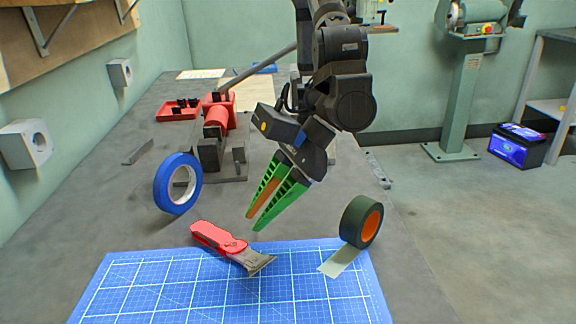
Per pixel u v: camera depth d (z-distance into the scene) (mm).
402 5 2396
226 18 2355
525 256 1773
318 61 485
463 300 1563
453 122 2568
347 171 821
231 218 686
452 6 2168
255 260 559
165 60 1810
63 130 872
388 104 2744
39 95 792
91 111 1015
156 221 689
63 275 576
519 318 1475
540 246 1829
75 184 829
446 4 2195
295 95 813
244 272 558
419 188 2343
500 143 2608
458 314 1503
